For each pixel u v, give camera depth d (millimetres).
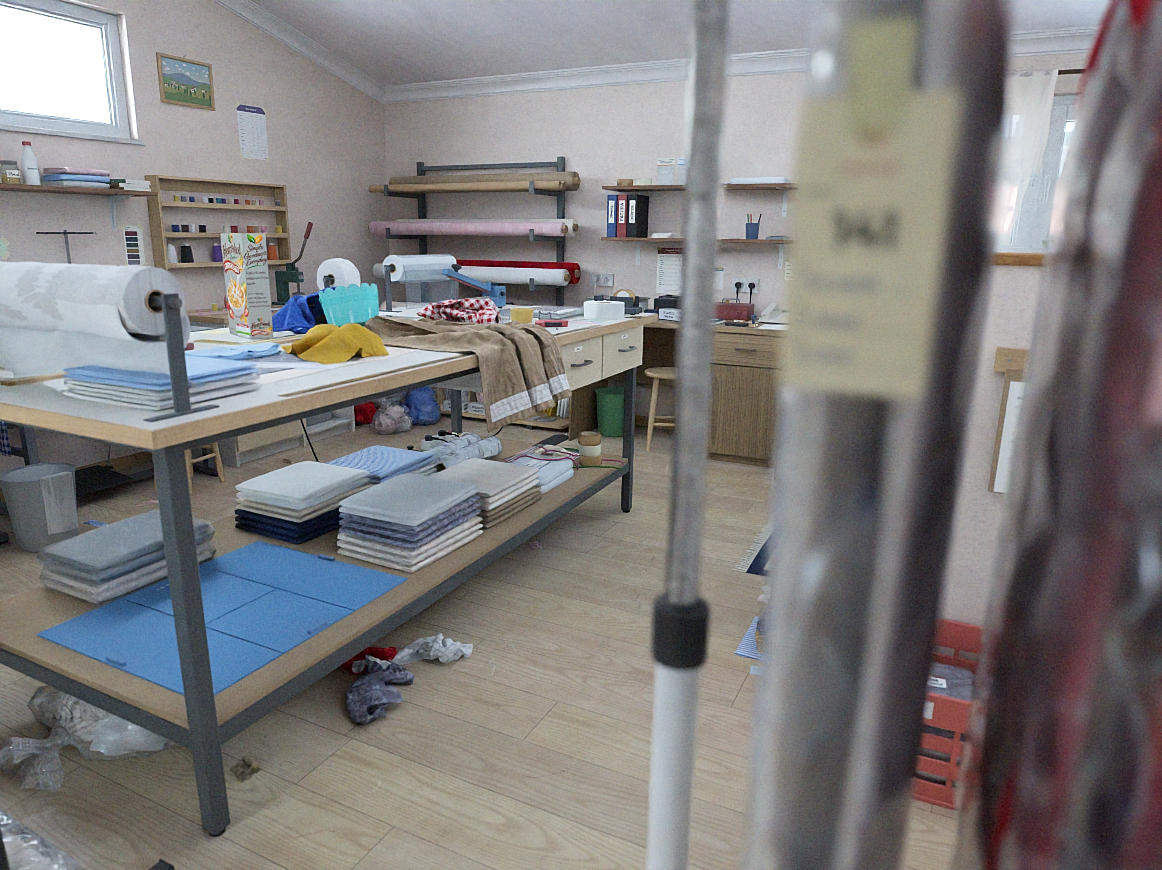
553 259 5179
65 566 2065
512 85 5008
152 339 1404
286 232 4761
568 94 4880
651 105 4663
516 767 1822
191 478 3930
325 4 4253
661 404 5061
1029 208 3969
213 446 3806
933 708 1664
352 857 1547
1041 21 3582
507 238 5299
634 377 3378
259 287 2356
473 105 5193
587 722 1996
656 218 4803
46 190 3368
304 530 2455
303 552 2379
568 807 1695
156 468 1395
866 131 230
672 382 4924
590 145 4889
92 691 1680
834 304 245
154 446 1280
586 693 2124
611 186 4627
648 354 4956
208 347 2202
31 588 2689
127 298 1309
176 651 1803
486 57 4706
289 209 4867
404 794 1727
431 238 5574
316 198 5057
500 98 5094
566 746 1900
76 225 3702
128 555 2077
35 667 1773
